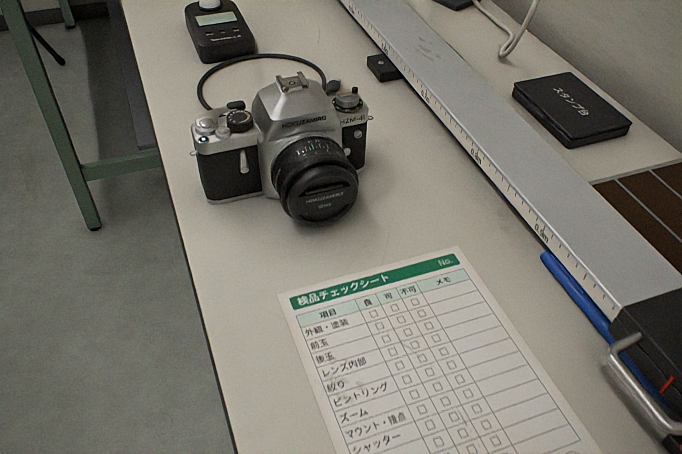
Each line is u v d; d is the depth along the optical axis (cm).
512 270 45.2
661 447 35.5
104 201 165.0
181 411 121.1
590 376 38.8
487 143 51.5
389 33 65.4
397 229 48.2
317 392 37.7
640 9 58.1
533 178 48.2
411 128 58.0
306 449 35.1
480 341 40.6
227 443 116.4
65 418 119.6
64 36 231.1
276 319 41.7
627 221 44.9
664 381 35.5
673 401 35.2
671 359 34.8
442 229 48.2
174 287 143.8
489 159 50.2
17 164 175.8
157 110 59.6
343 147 49.6
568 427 36.3
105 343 132.3
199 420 119.7
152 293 142.4
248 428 36.0
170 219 160.3
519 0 75.3
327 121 45.8
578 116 57.0
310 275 44.6
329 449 35.1
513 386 38.2
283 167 44.6
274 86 46.1
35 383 125.1
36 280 144.7
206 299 42.9
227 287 43.7
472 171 53.5
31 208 162.6
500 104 55.8
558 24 69.6
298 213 44.8
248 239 47.1
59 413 120.4
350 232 47.8
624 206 50.5
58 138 135.3
